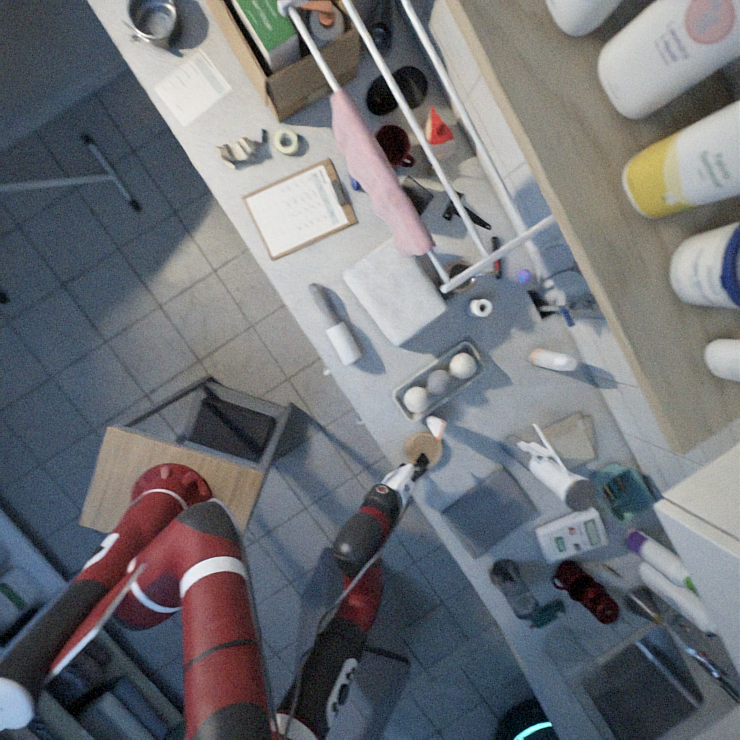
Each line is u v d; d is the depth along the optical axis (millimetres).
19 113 1614
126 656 1950
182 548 722
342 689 701
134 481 1082
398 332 983
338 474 2068
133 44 931
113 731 1789
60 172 1738
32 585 1825
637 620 1316
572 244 492
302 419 2008
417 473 978
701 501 499
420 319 987
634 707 1514
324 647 746
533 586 1253
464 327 1114
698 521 481
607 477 1168
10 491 1894
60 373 1849
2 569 1821
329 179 1018
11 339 1805
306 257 1041
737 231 413
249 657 575
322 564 1974
